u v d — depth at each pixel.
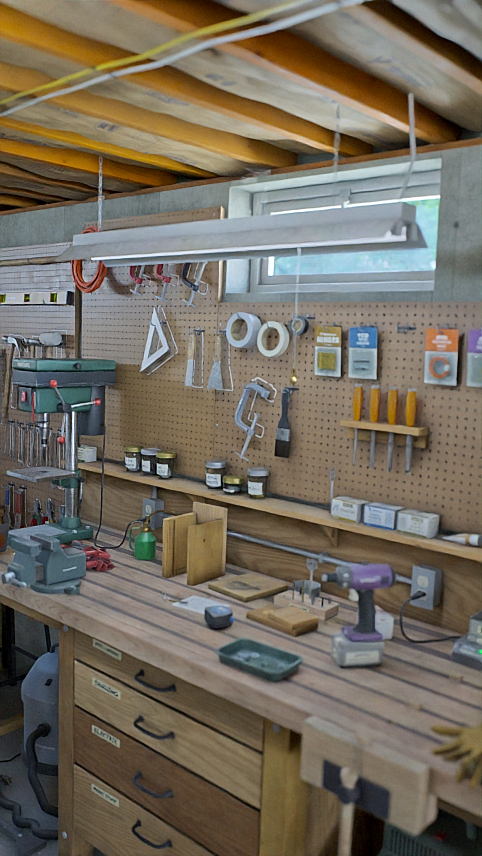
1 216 3.619
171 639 2.037
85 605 2.267
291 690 1.766
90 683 2.293
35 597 2.367
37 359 2.772
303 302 2.435
